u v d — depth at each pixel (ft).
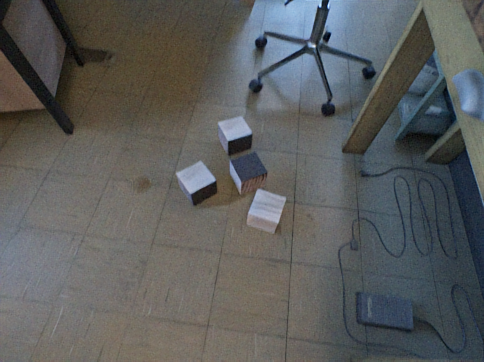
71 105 4.322
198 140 4.061
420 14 2.367
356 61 4.550
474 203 3.421
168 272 3.149
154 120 4.221
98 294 3.018
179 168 3.820
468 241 3.411
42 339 2.801
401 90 3.024
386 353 2.820
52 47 3.955
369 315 2.868
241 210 3.542
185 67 4.814
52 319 2.890
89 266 3.158
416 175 3.868
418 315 3.000
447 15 1.865
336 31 5.435
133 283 3.082
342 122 4.303
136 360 2.736
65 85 4.527
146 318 2.917
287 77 4.762
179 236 3.355
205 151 3.970
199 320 2.921
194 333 2.862
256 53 5.048
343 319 2.962
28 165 3.779
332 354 2.804
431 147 3.868
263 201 3.248
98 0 5.726
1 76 3.278
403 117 4.033
